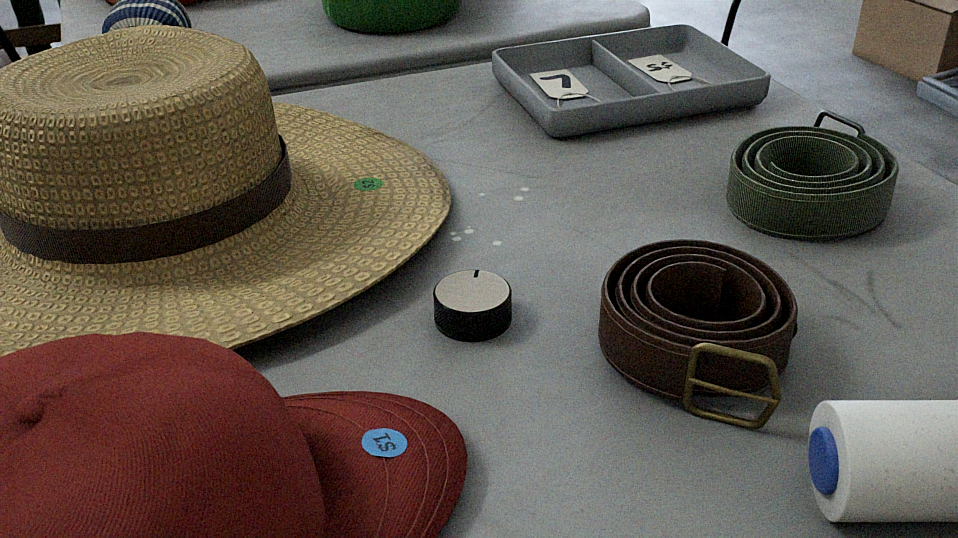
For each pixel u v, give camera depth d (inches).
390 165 27.21
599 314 21.43
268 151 23.44
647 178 26.91
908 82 106.91
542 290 22.28
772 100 31.39
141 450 12.75
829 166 25.76
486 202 25.89
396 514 15.82
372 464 16.56
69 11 40.64
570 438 18.07
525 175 27.19
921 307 21.45
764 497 16.73
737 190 24.50
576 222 24.90
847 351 20.16
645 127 29.78
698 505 16.60
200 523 12.78
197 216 22.03
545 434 18.17
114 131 20.60
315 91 32.70
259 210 23.34
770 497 16.73
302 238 23.75
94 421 12.98
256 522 13.40
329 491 15.89
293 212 24.51
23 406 13.14
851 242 23.84
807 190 23.42
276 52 36.00
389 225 23.68
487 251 23.77
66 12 40.57
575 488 16.99
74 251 21.82
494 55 32.35
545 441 18.01
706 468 17.35
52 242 21.81
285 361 20.19
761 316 19.03
